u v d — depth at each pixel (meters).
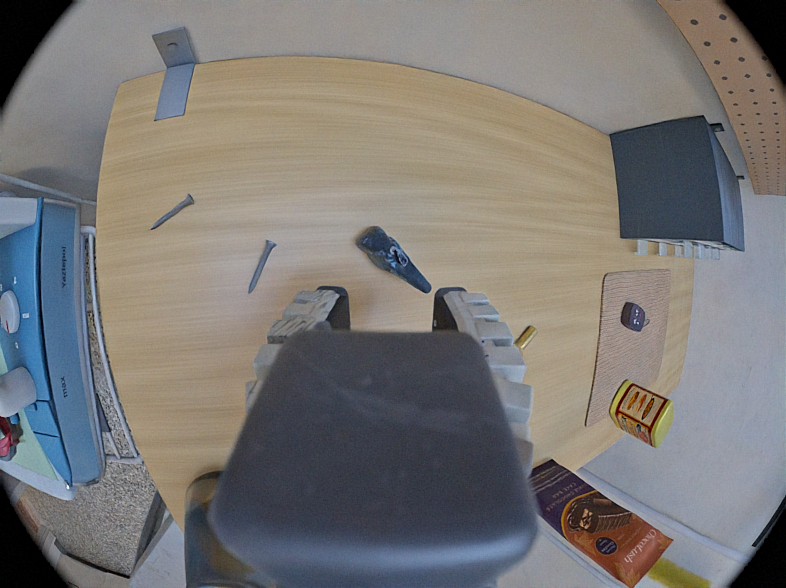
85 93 0.102
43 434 0.104
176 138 0.147
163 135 0.143
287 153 0.177
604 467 0.698
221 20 0.108
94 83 0.100
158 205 0.150
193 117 0.149
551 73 0.191
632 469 0.598
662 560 0.353
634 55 0.127
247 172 0.170
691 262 0.442
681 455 0.456
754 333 0.305
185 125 0.148
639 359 0.360
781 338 0.227
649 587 0.361
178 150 0.150
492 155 0.230
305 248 0.189
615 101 0.209
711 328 0.422
